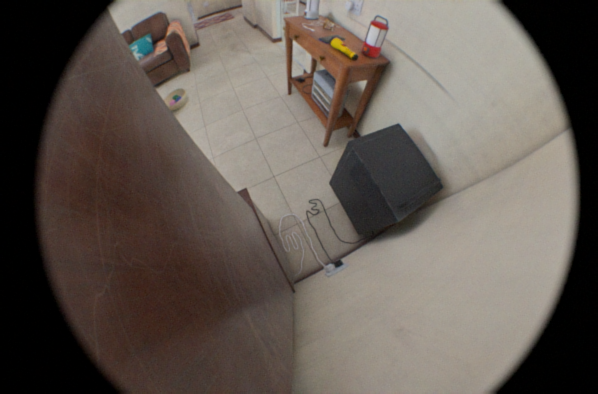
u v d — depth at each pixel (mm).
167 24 1342
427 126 806
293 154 1413
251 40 2050
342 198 1148
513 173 366
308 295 643
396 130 834
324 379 160
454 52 454
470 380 57
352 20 812
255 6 1842
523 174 295
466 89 504
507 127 403
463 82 499
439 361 101
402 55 699
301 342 294
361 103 1120
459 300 166
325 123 1292
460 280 203
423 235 557
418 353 130
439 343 124
